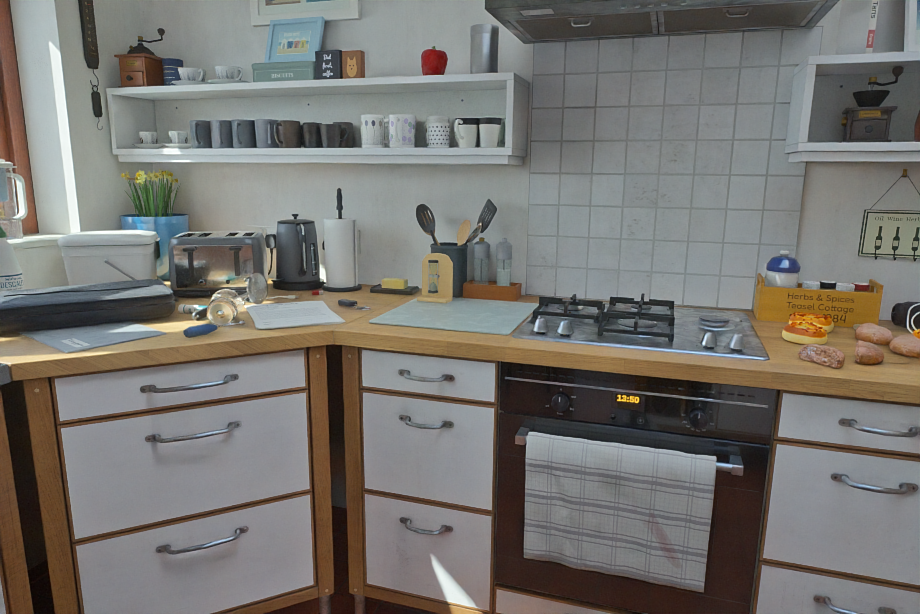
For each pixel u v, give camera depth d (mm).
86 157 2204
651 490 1390
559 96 1959
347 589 2031
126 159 2281
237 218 2416
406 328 1651
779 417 1346
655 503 1391
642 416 1435
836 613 1389
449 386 1573
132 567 1530
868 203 1766
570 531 1467
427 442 1623
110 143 2293
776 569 1411
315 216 2311
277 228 2158
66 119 2126
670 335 1521
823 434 1326
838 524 1351
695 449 1412
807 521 1370
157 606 1576
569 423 1492
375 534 1729
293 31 2146
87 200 2220
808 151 1615
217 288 2025
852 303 1700
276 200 2348
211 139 2174
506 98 2008
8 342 1480
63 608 1470
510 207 2081
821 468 1340
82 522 1460
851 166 1761
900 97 1688
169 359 1461
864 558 1348
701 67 1822
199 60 2335
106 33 2243
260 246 2062
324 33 2164
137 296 1659
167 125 2422
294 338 1586
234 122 2119
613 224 1983
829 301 1718
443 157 1915
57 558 1444
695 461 1359
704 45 1809
